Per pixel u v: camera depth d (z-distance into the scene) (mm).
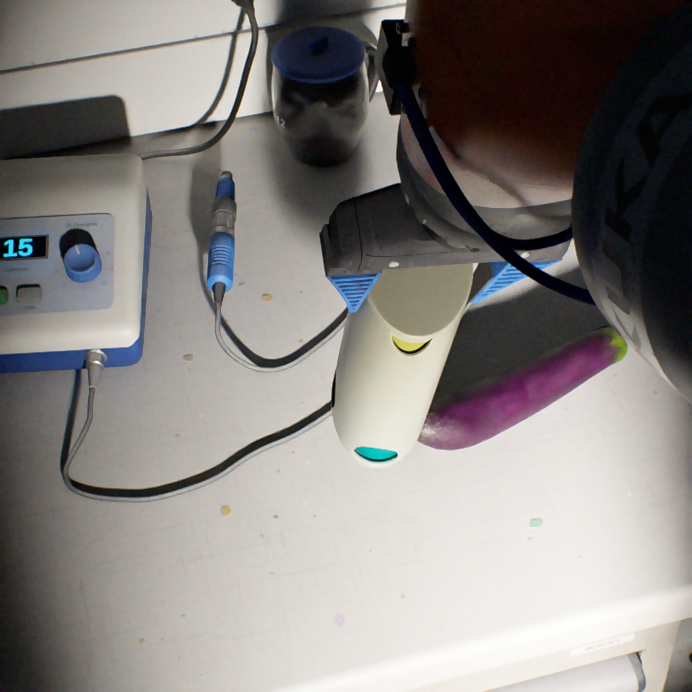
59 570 1001
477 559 998
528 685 1088
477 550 1004
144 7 1262
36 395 1128
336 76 1251
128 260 1139
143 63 1317
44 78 1300
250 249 1253
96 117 1346
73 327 1111
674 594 975
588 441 1077
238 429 1095
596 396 1111
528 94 506
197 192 1315
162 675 936
